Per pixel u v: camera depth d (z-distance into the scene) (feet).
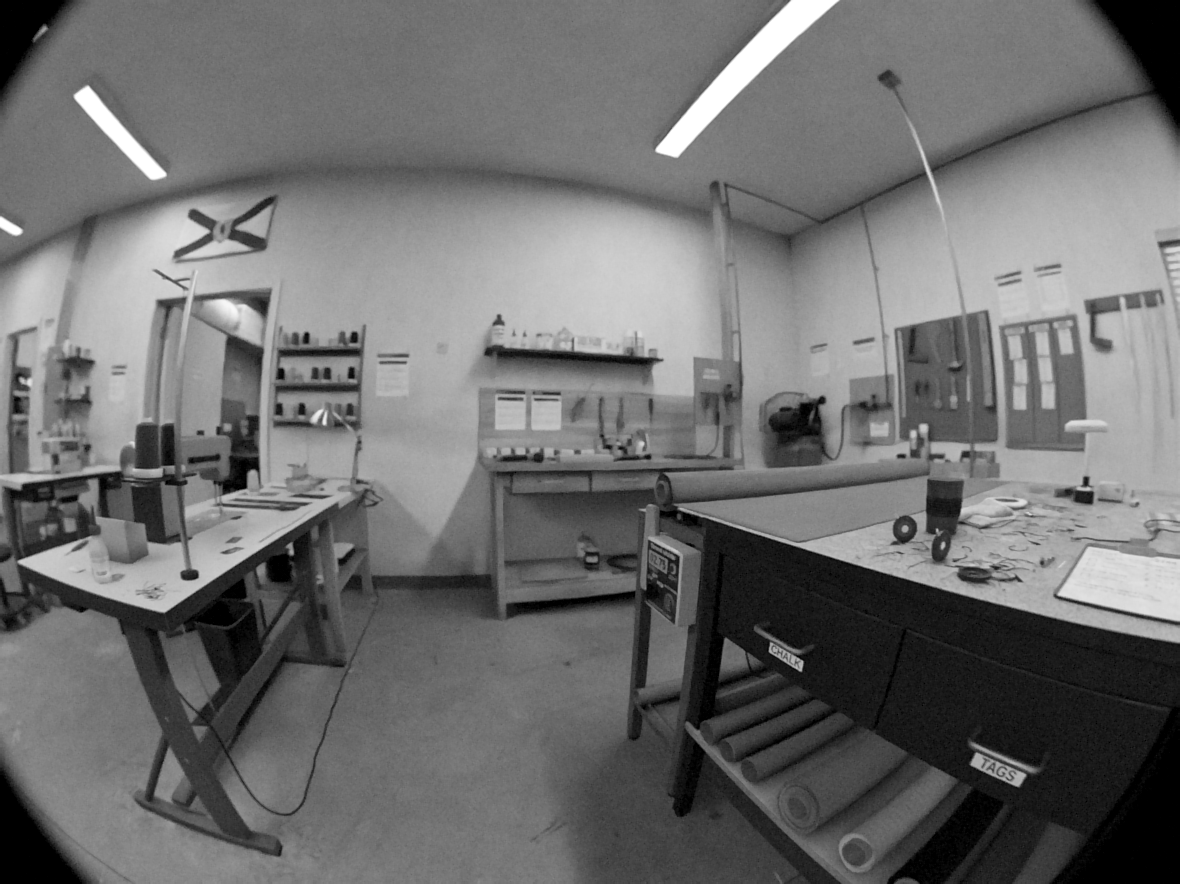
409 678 4.820
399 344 8.157
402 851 1.954
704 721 2.444
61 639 2.041
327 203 7.529
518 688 4.884
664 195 9.769
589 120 6.873
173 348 7.044
